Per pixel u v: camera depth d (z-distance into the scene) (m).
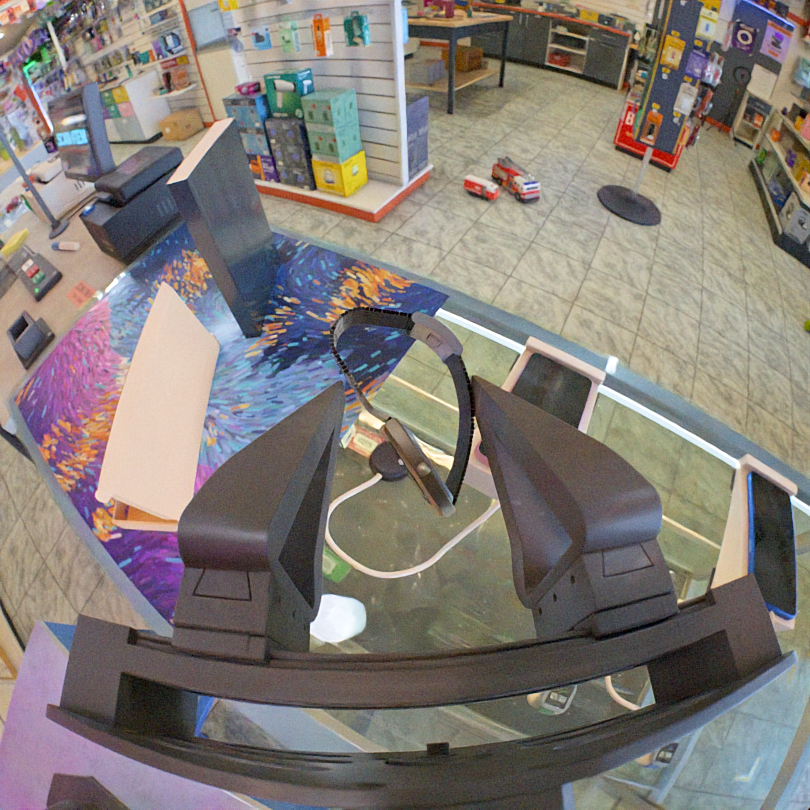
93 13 1.972
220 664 0.055
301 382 0.400
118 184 0.488
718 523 1.156
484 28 2.527
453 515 0.768
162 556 0.311
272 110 1.749
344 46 1.439
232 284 0.358
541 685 0.053
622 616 0.059
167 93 2.751
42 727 0.262
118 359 0.433
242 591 0.064
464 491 0.792
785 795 0.127
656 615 0.058
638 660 0.053
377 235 1.985
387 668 0.059
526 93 3.338
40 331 0.483
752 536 0.255
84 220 0.526
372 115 1.750
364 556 0.734
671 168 2.524
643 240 1.959
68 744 0.259
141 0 1.913
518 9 3.404
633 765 0.770
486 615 0.667
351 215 2.085
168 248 0.544
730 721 0.767
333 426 0.121
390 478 0.345
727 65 2.662
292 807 0.286
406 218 2.056
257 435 0.372
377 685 0.054
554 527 0.104
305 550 0.100
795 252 1.949
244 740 0.888
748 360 1.516
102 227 0.493
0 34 1.415
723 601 0.058
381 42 1.361
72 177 0.628
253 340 0.432
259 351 0.423
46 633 0.338
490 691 0.053
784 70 2.110
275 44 1.553
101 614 1.072
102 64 2.712
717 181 2.499
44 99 3.648
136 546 0.315
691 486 1.240
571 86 3.641
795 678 0.770
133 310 0.477
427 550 0.736
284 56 1.610
